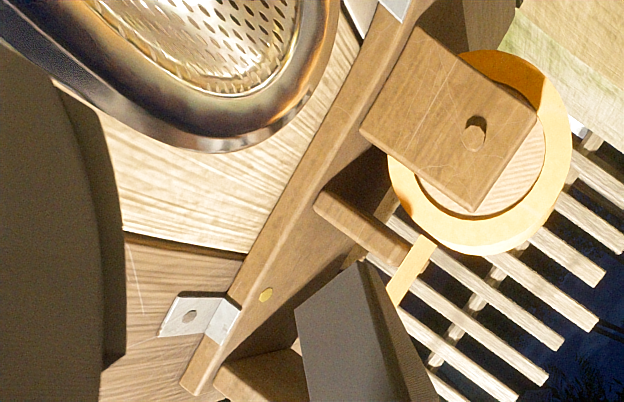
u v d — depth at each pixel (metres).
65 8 0.112
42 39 0.111
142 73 0.122
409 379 0.072
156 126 0.130
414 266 0.273
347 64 0.211
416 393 0.072
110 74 0.118
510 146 0.211
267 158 0.203
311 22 0.152
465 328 0.856
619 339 19.118
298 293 0.290
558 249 0.805
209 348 0.249
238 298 0.241
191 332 0.235
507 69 0.220
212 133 0.142
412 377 0.074
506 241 0.239
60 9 0.111
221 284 0.235
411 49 0.212
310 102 0.205
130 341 0.204
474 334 0.855
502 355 0.852
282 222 0.230
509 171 0.230
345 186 0.253
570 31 0.563
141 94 0.123
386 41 0.207
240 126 0.149
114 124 0.147
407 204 0.239
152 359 0.225
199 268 0.211
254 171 0.202
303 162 0.223
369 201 0.294
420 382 0.075
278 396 0.262
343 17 0.195
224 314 0.242
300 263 0.266
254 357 0.285
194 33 0.142
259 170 0.204
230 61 0.145
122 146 0.151
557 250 0.805
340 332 0.079
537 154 0.226
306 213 0.235
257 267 0.237
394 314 0.081
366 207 0.296
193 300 0.219
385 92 0.217
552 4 0.551
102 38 0.116
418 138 0.218
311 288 0.303
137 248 0.175
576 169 0.784
